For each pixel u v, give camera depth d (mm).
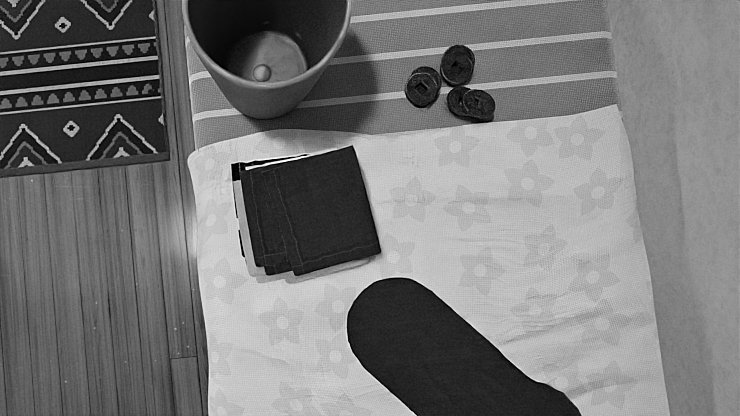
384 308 329
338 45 244
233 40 331
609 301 328
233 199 332
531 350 330
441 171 335
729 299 330
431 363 327
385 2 344
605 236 332
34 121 1245
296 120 340
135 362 1221
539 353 330
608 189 333
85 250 1234
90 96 1248
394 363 327
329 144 336
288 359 330
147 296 1229
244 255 329
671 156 363
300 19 311
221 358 327
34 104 1247
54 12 1259
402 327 328
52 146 1242
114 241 1235
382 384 327
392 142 336
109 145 1242
